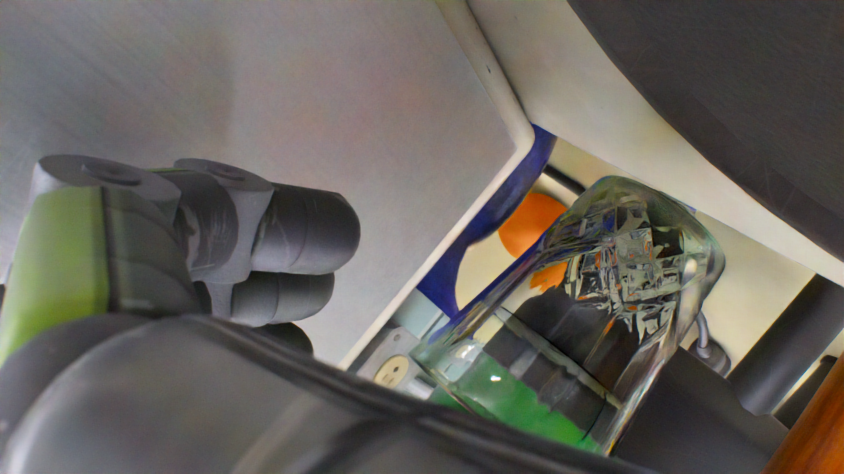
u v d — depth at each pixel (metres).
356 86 0.160
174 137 0.137
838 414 0.191
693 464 0.301
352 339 0.205
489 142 0.201
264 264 0.100
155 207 0.073
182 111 0.135
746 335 0.531
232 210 0.091
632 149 0.186
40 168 0.073
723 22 0.112
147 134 0.133
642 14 0.126
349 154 0.169
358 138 0.168
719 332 0.574
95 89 0.123
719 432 0.303
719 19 0.112
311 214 0.101
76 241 0.058
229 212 0.090
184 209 0.082
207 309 0.110
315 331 0.192
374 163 0.176
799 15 0.100
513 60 0.190
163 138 0.135
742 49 0.115
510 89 0.202
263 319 0.121
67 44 0.116
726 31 0.114
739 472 0.301
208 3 0.128
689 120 0.140
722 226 0.394
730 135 0.139
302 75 0.149
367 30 0.154
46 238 0.059
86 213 0.064
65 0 0.113
